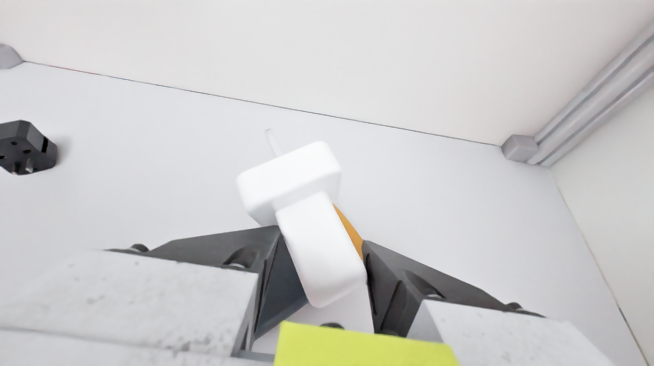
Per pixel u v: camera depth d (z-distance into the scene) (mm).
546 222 286
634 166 242
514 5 237
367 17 269
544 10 235
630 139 250
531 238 272
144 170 295
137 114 356
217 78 370
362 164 324
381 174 316
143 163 301
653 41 221
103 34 350
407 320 69
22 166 271
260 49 322
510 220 285
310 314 212
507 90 300
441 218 280
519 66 277
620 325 223
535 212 294
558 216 293
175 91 396
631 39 239
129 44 354
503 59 275
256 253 80
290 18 285
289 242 110
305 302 200
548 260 257
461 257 253
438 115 346
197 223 257
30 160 268
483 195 305
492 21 250
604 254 253
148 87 398
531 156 335
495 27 253
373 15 266
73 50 383
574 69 269
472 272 244
